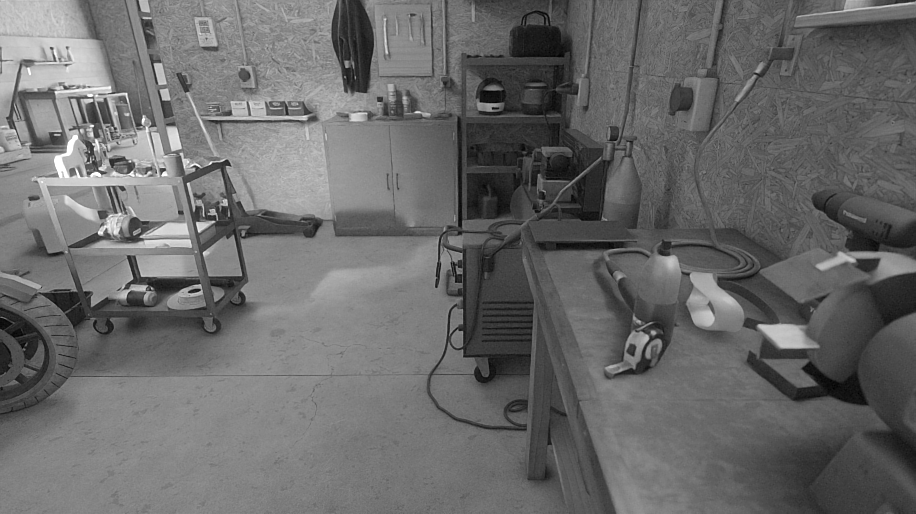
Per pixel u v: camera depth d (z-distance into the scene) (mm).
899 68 871
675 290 786
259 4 3619
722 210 1469
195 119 3710
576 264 1169
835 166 1022
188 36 3703
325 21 3665
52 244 3518
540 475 1648
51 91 7601
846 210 829
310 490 1624
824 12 1051
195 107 3621
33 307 1854
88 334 2543
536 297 1159
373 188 3741
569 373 771
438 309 2775
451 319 2670
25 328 1969
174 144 8021
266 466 1720
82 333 2553
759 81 1283
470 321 1987
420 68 3782
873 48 926
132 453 1779
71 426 1910
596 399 710
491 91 3761
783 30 1129
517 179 3953
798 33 1133
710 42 1486
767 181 1251
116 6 9171
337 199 3774
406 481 1656
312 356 2347
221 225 2690
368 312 2747
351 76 3722
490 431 1874
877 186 918
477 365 2127
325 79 3826
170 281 2732
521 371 2228
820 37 1063
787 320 920
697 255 1218
